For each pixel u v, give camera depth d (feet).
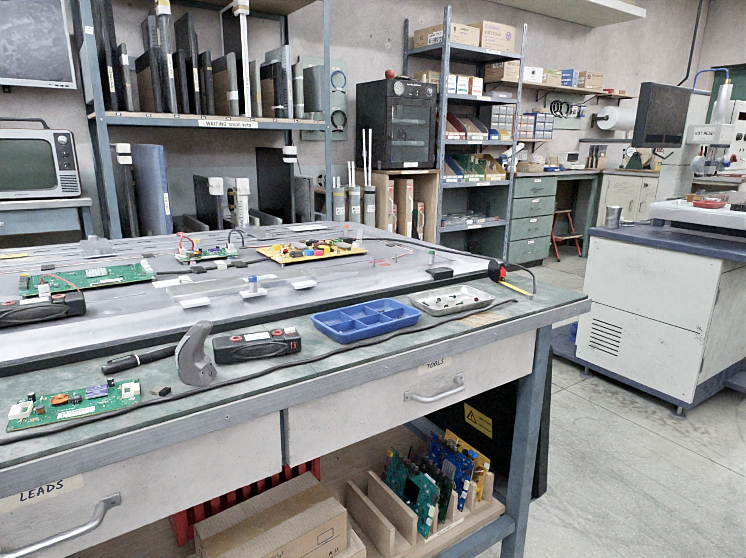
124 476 1.828
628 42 16.652
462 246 14.366
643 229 6.898
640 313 6.551
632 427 6.220
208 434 1.987
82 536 1.792
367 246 4.018
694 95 7.207
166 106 7.676
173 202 9.435
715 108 7.165
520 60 11.888
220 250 3.653
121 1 8.191
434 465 3.560
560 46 14.727
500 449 3.951
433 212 11.329
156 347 2.371
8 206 6.784
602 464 5.490
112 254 3.514
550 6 13.123
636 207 13.944
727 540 4.459
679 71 19.017
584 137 16.512
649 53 17.536
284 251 3.579
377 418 2.524
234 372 2.131
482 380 2.963
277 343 2.251
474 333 2.669
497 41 11.433
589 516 4.719
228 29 8.295
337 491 3.805
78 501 1.753
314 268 3.295
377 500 3.562
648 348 6.529
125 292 2.725
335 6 10.361
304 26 10.081
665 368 6.378
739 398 6.982
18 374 2.081
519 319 2.886
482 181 12.068
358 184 11.214
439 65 12.302
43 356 2.125
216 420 1.892
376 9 10.927
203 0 8.758
